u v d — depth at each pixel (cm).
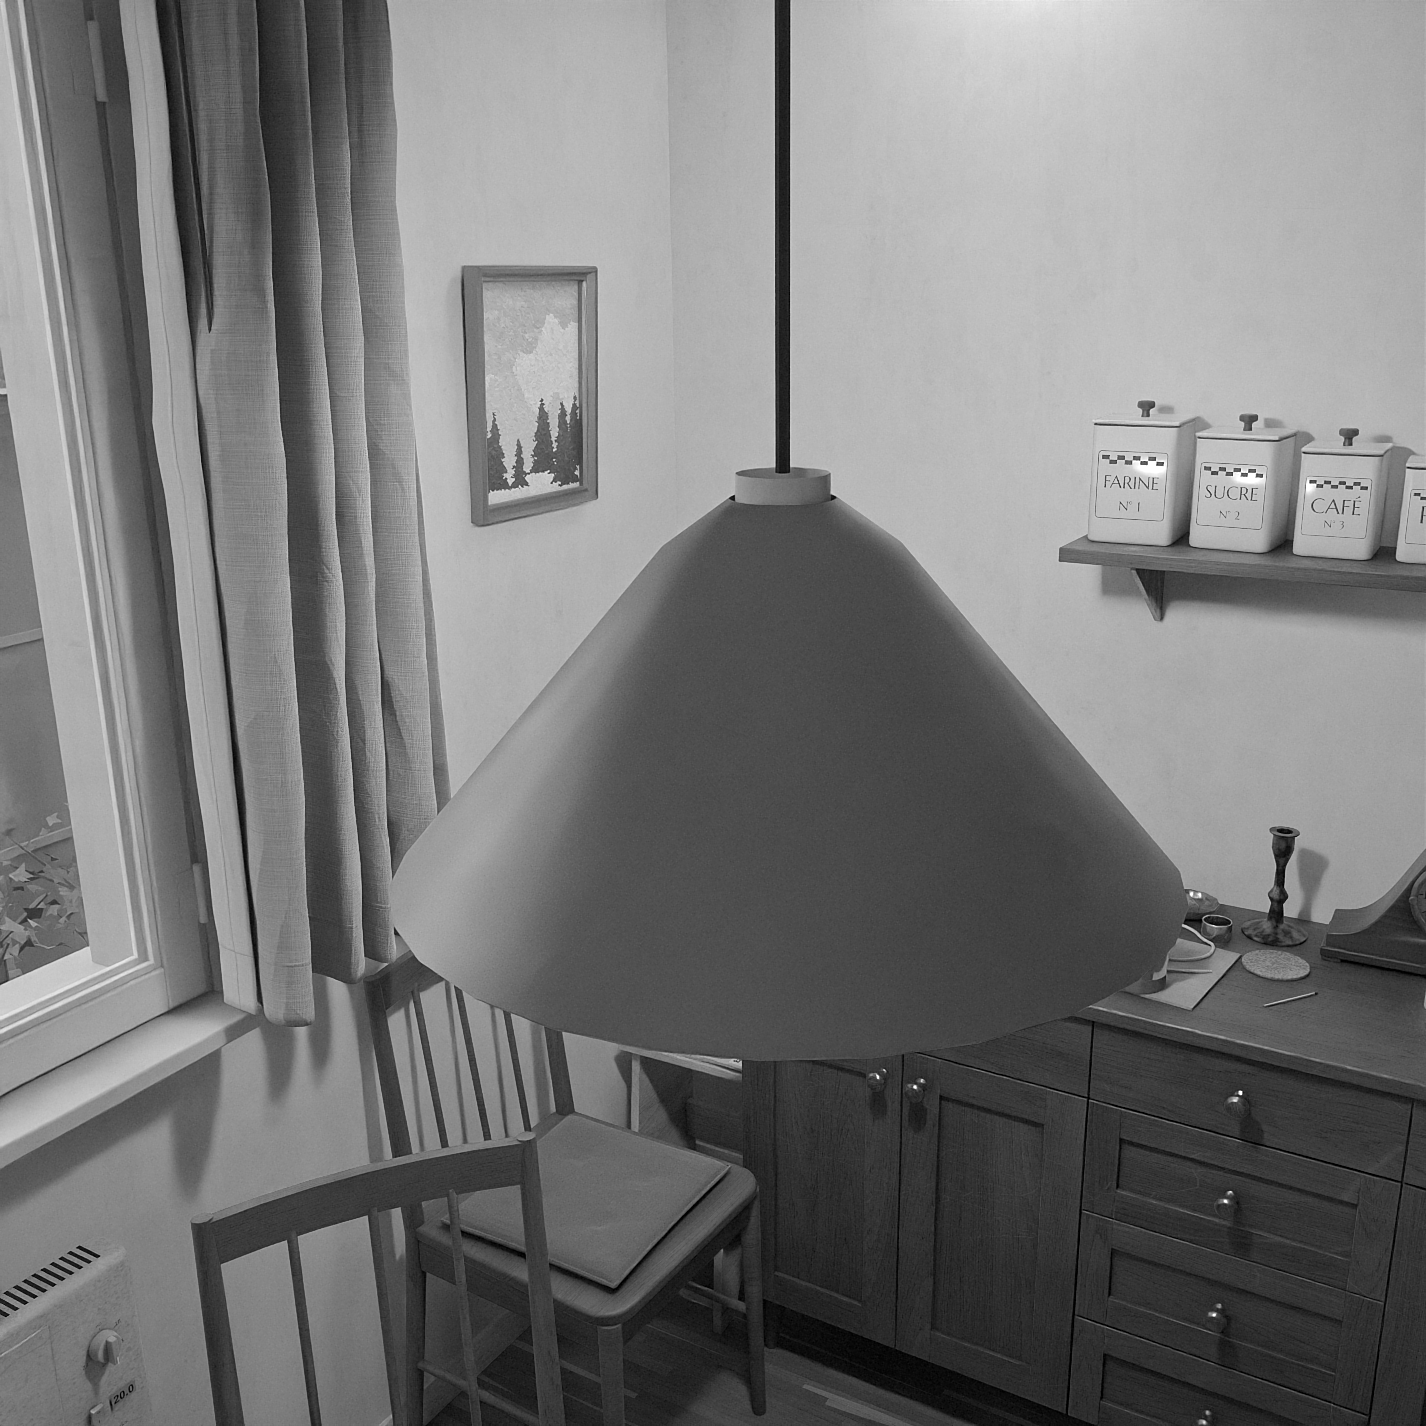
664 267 261.7
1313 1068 191.9
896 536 254.2
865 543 57.4
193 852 188.3
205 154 156.1
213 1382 162.9
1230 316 217.2
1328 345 211.4
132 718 176.2
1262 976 213.7
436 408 215.9
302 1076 211.0
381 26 169.9
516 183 224.4
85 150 160.6
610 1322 204.3
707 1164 233.0
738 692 53.7
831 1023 48.6
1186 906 59.0
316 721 182.4
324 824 186.2
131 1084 172.5
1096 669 241.7
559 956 51.5
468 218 216.3
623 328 253.5
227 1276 203.7
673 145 257.3
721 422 266.4
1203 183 214.5
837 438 255.3
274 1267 211.4
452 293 215.5
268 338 160.1
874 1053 48.2
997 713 56.5
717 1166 233.2
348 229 170.1
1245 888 238.0
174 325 160.9
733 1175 235.1
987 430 240.9
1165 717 237.7
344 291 171.6
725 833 51.5
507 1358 261.3
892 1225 235.8
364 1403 233.1
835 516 57.9
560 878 53.1
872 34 234.1
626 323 254.0
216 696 172.2
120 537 171.2
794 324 254.0
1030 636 246.1
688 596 56.3
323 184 169.3
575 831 53.8
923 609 57.1
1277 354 215.2
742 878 50.7
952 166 232.9
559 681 60.3
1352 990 209.5
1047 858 53.7
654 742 53.8
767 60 244.3
